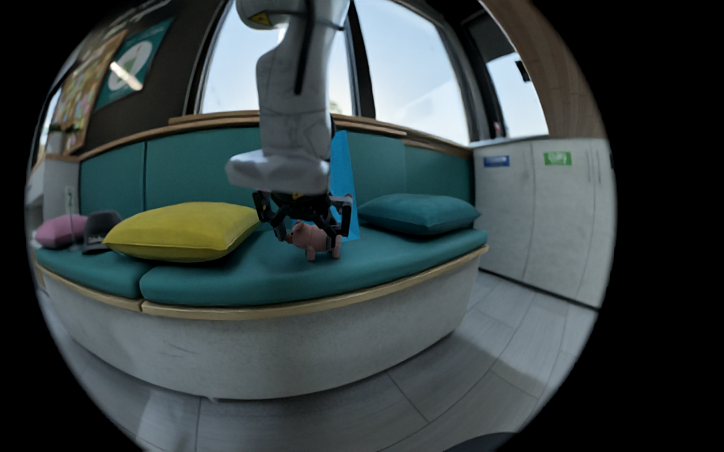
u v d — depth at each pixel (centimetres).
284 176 12.9
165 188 52.8
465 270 42.0
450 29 102.8
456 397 22.4
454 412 17.4
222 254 23.5
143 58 41.2
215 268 26.3
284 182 13.1
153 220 22.9
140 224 21.9
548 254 42.5
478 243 38.5
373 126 72.1
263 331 26.7
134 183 47.7
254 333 26.3
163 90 51.3
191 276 22.3
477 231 41.6
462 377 28.8
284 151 15.0
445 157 98.0
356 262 29.4
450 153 98.7
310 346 29.6
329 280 26.3
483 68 98.4
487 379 22.1
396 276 30.0
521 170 62.2
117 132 45.0
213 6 47.5
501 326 41.4
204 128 56.7
